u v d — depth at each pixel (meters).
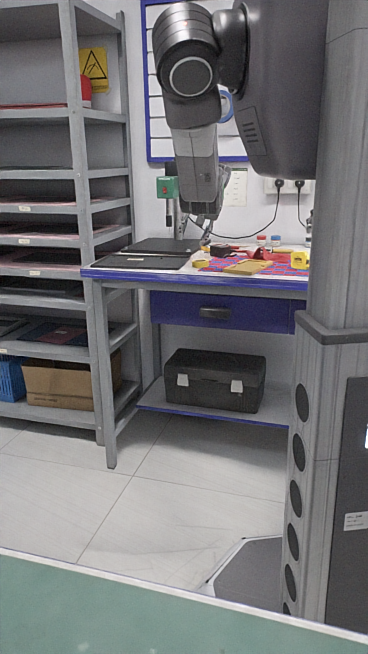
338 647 0.419
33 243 1.878
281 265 1.639
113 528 1.635
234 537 1.589
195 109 0.791
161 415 2.334
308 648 0.418
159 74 0.736
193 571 1.464
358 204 0.635
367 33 0.572
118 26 1.905
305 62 0.670
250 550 1.189
